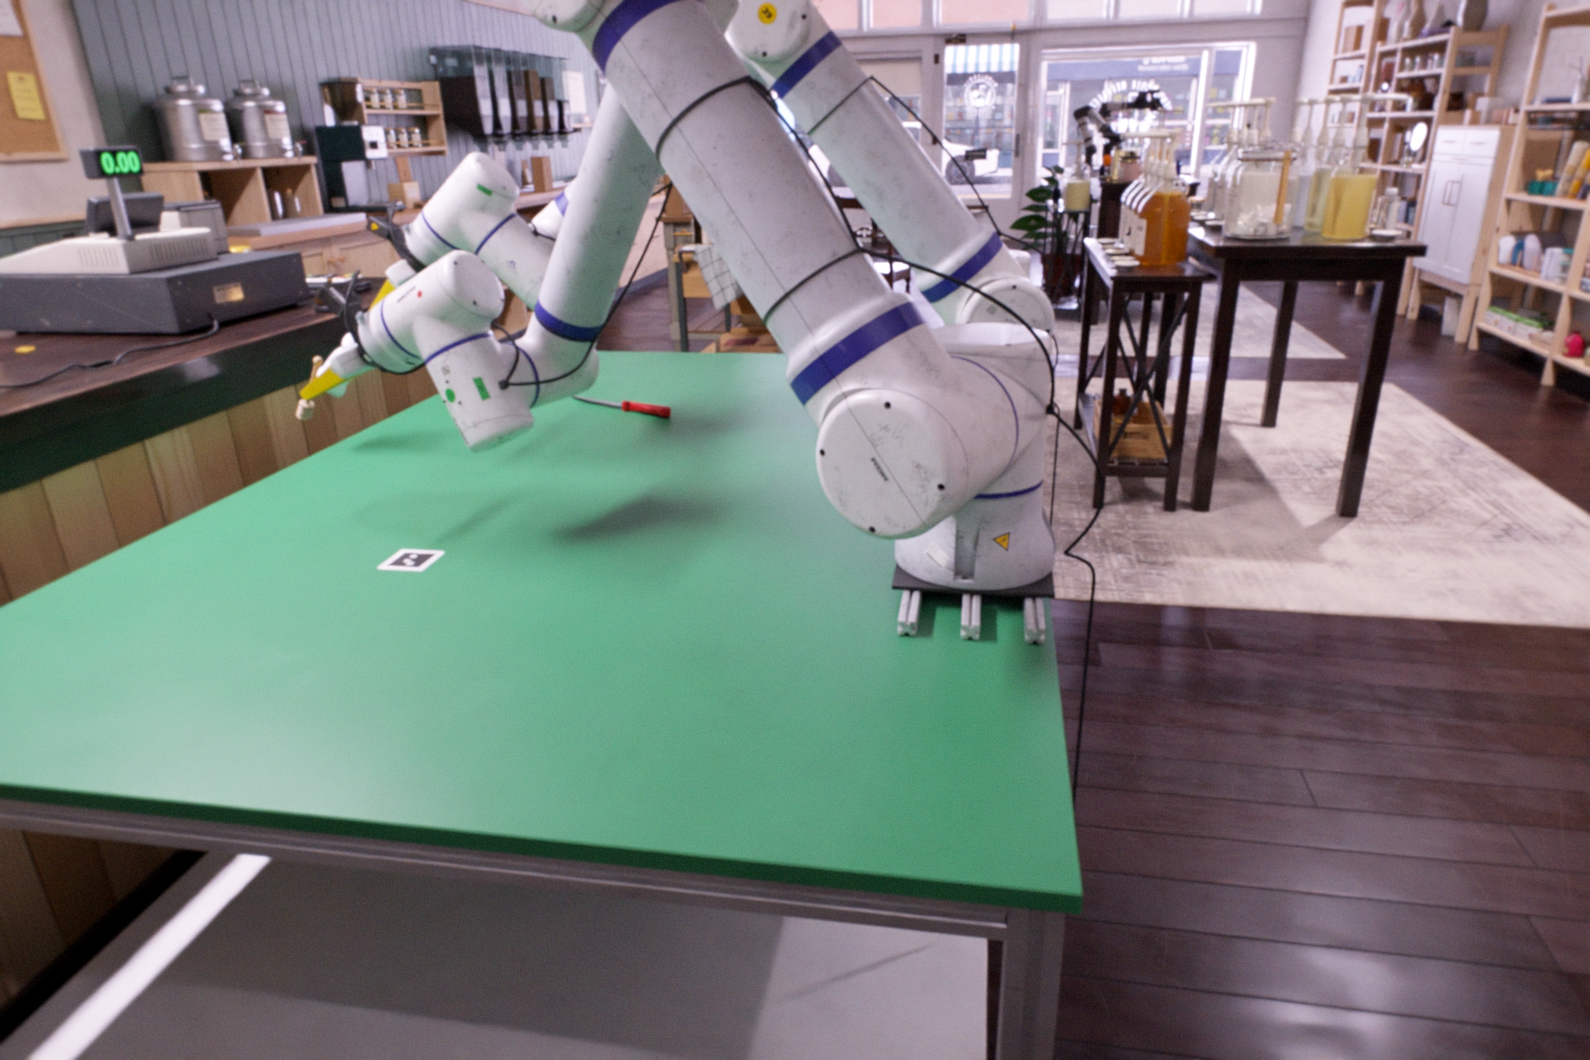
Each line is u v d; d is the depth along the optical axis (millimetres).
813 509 1536
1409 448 4046
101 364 1708
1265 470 3842
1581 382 4960
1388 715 2273
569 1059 1209
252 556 1418
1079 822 1954
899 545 1257
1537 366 5288
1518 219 5596
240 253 2223
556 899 1461
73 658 1149
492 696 1048
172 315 1899
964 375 1061
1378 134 8070
